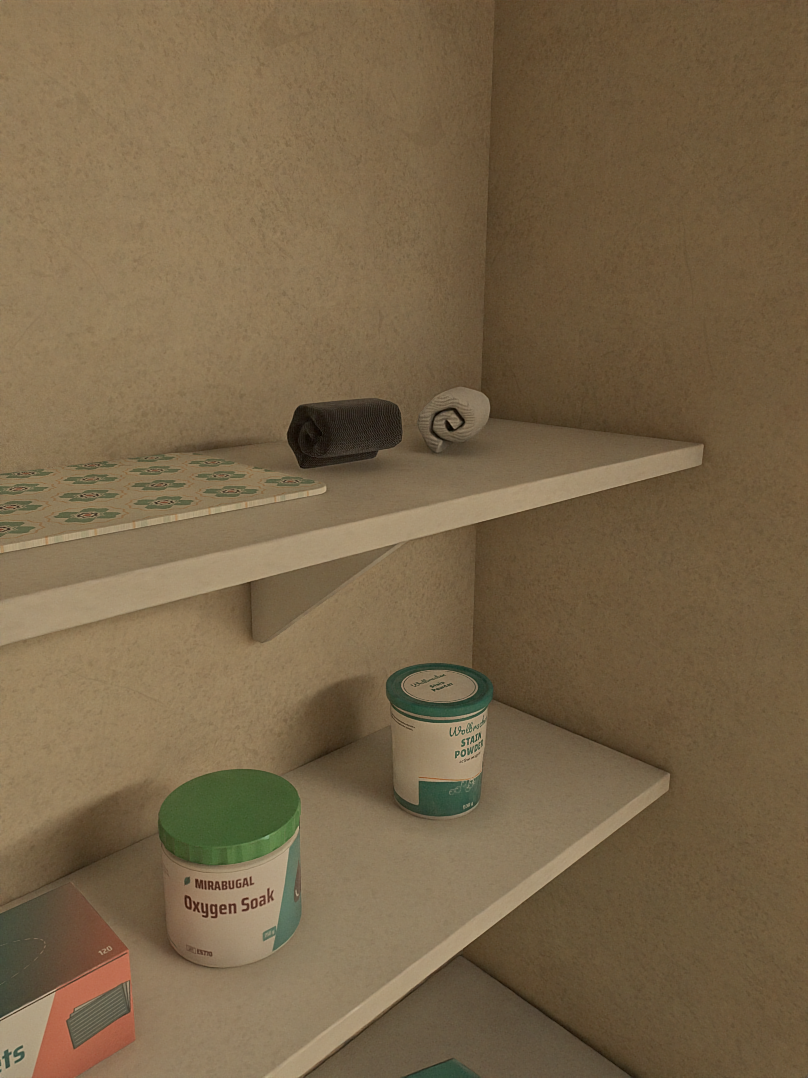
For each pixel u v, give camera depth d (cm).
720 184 81.1
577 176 91.4
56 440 69.7
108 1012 58.7
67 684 74.6
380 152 87.6
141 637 78.8
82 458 71.5
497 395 104.3
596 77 88.0
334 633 96.3
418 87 89.5
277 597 82.9
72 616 41.6
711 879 95.5
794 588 83.0
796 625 83.5
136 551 46.9
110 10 66.4
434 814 86.1
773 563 84.0
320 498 60.1
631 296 89.5
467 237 99.0
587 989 111.7
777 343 80.0
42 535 48.2
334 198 84.6
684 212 84.0
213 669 85.3
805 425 79.5
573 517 99.6
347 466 72.1
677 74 82.2
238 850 64.5
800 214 76.7
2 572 43.1
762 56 76.7
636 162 86.5
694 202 83.1
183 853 65.1
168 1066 58.8
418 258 94.2
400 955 68.6
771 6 75.5
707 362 85.0
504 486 64.8
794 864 88.3
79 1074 58.2
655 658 95.3
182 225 73.8
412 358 96.5
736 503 85.5
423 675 89.7
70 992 56.3
